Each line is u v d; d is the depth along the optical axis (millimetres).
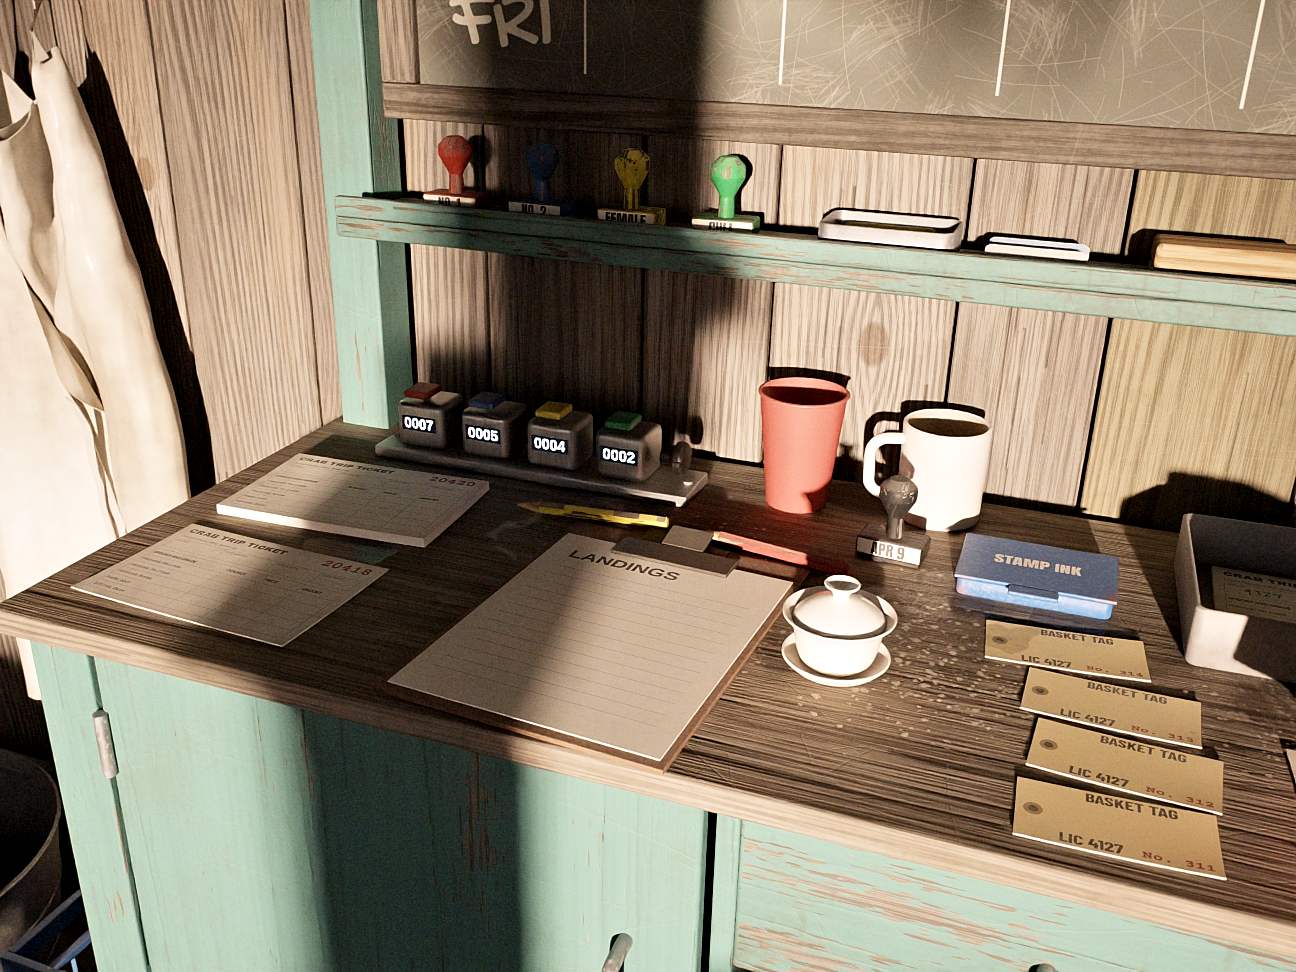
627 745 805
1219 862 716
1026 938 759
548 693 861
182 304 1493
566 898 887
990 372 1174
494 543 1095
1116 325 1117
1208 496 1144
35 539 1603
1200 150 1001
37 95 1334
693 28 1121
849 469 1263
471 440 1246
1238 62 979
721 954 878
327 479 1199
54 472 1577
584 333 1313
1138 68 1006
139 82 1397
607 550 1075
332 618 963
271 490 1171
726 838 837
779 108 1109
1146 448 1148
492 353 1363
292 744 930
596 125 1176
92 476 1589
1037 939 757
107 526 1604
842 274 1042
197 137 1397
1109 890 701
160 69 1381
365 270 1292
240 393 1513
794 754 809
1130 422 1145
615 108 1163
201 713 953
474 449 1249
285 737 930
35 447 1555
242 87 1352
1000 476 1208
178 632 938
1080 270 973
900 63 1069
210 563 1044
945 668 914
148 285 1501
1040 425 1176
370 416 1360
